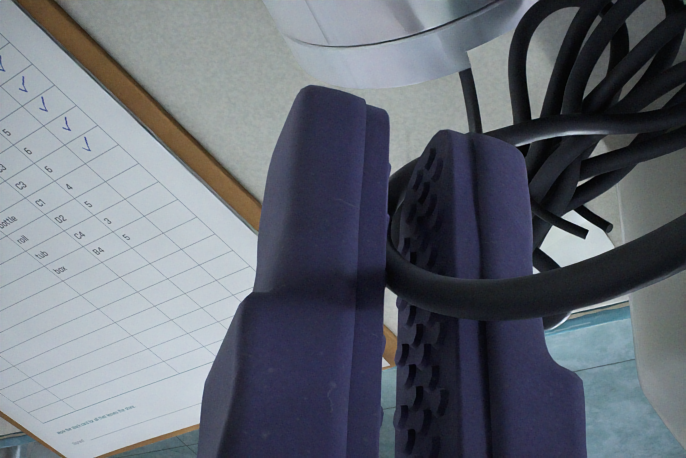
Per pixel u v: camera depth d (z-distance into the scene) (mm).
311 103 111
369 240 99
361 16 196
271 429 80
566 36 183
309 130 107
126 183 351
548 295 76
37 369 452
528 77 300
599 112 184
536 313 78
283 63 309
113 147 339
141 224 366
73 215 368
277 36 301
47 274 398
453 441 87
